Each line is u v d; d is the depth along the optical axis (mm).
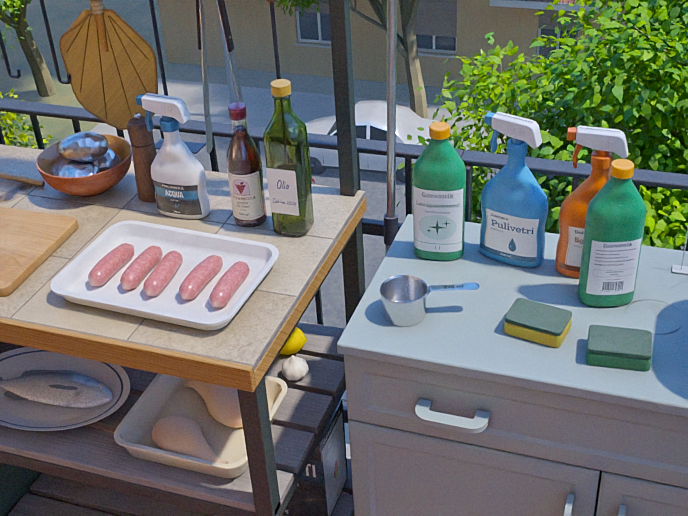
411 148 1880
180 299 1592
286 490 1710
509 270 1688
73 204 1884
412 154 1862
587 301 1582
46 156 1925
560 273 1673
